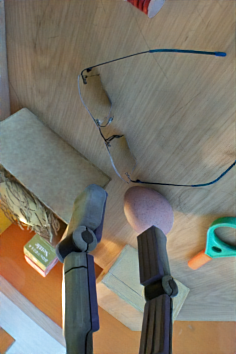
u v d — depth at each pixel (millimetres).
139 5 168
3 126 357
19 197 348
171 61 203
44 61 294
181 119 236
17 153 343
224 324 920
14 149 345
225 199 267
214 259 353
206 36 173
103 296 507
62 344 732
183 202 313
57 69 290
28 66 318
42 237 459
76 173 359
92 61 252
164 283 120
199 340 862
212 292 423
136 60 222
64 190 340
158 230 149
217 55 171
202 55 184
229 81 185
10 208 385
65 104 325
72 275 91
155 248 137
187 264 409
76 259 95
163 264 130
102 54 239
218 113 209
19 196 348
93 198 125
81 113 318
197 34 176
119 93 260
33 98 359
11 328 718
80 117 324
